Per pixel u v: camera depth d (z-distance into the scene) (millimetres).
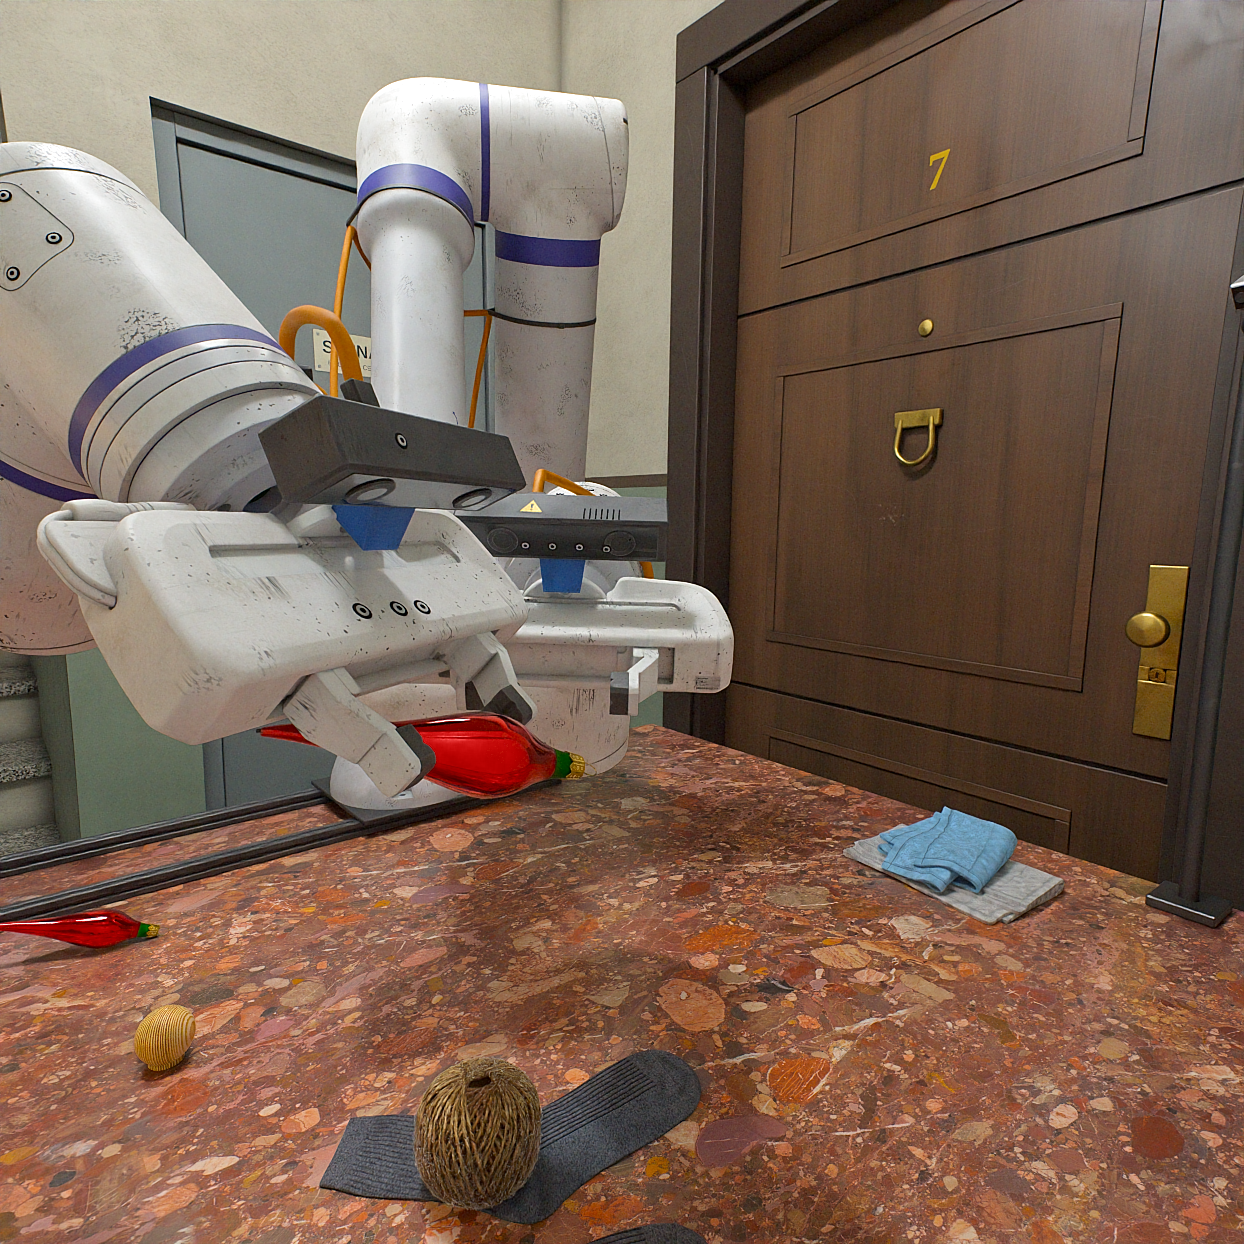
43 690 2139
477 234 2020
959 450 1415
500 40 1958
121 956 761
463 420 719
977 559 1405
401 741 276
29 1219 490
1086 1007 695
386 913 836
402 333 706
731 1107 571
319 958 754
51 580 391
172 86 1554
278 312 1749
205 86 1587
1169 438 1176
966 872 871
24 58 1421
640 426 1941
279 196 1727
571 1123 550
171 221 1600
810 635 1700
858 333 1553
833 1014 676
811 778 1270
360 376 296
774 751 1806
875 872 941
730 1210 490
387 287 725
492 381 2079
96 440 306
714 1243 469
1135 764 1244
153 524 256
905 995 704
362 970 734
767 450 1750
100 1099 582
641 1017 668
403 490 295
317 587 292
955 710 1460
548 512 450
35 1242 475
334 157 1767
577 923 817
